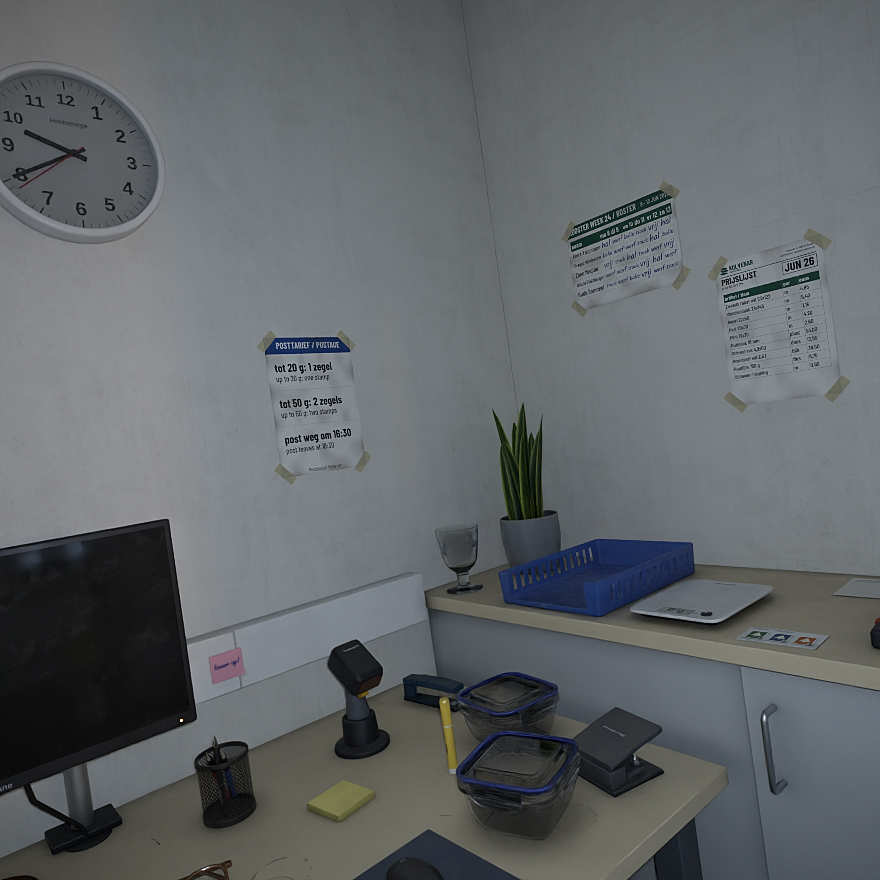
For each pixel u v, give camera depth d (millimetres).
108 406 1171
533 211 1723
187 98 1311
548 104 1649
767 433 1328
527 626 1330
